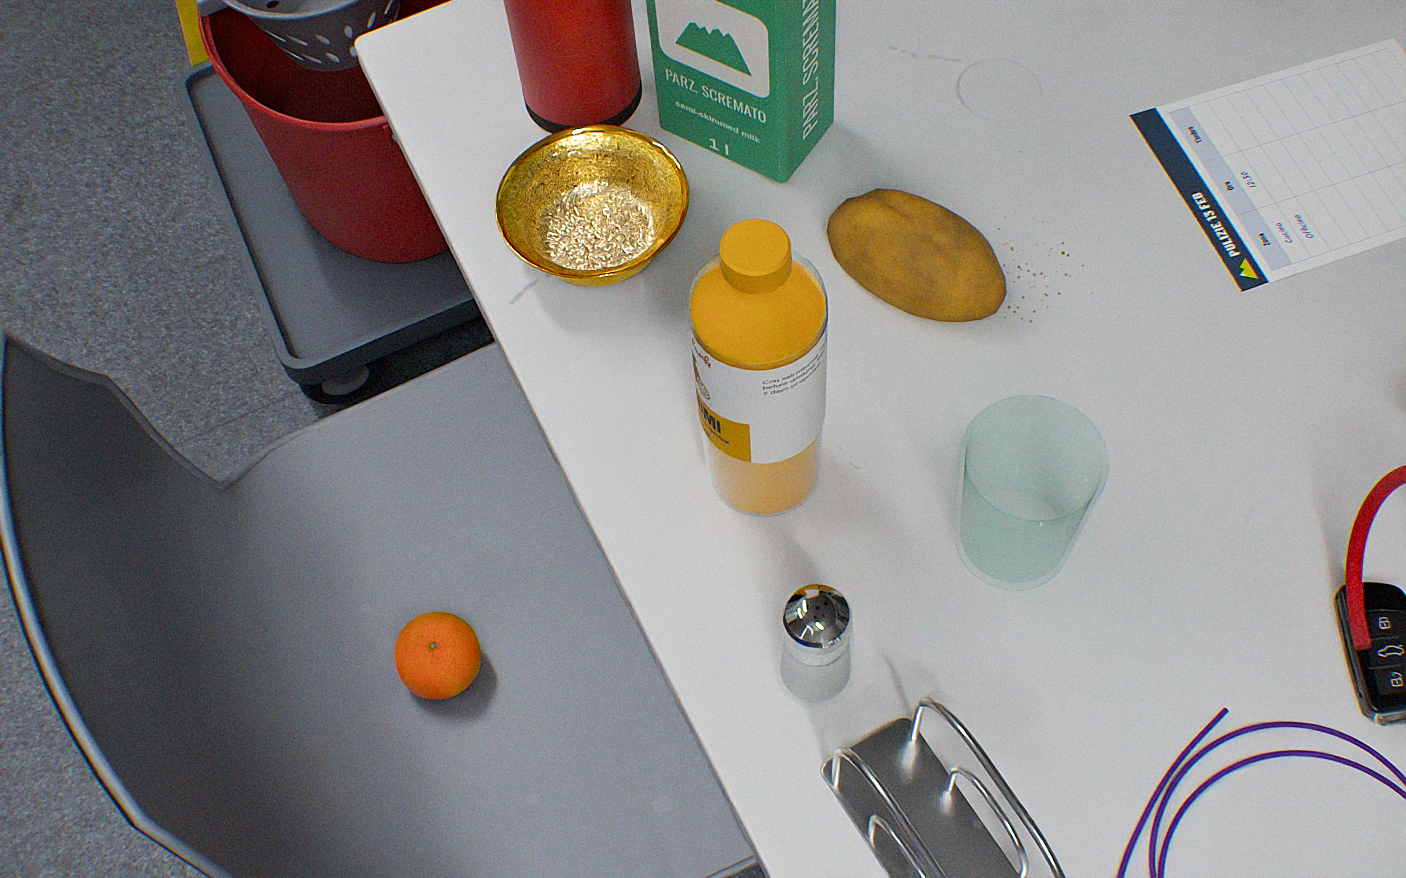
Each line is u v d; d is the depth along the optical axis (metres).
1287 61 1.027
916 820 0.795
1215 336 0.926
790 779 0.815
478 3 1.095
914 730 0.804
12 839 1.580
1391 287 0.935
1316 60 1.024
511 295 0.972
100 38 2.132
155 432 1.118
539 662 1.168
